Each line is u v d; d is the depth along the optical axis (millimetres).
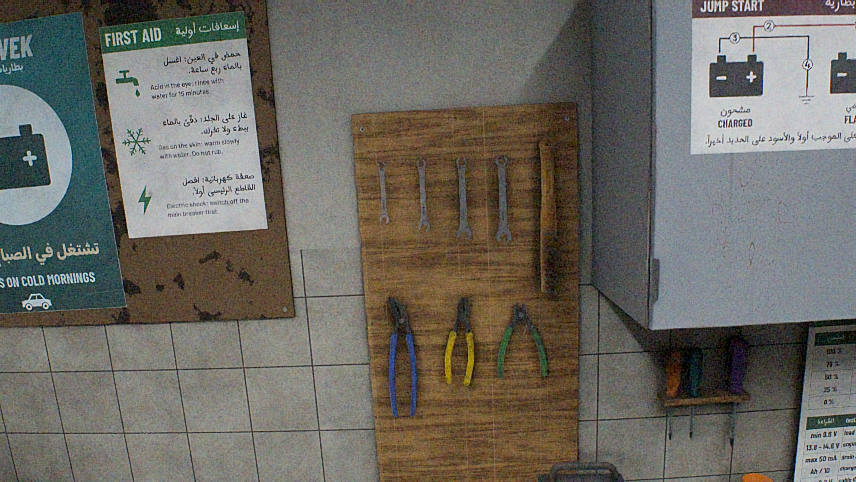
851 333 1008
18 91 986
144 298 1051
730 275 716
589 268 1020
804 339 1032
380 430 1077
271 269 1032
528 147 970
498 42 953
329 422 1093
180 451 1116
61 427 1117
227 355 1074
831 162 685
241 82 972
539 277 1012
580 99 966
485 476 1088
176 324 1066
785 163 687
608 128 873
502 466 1083
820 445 1050
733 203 699
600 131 918
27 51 972
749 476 1036
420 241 1007
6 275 1052
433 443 1079
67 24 962
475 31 951
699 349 1013
